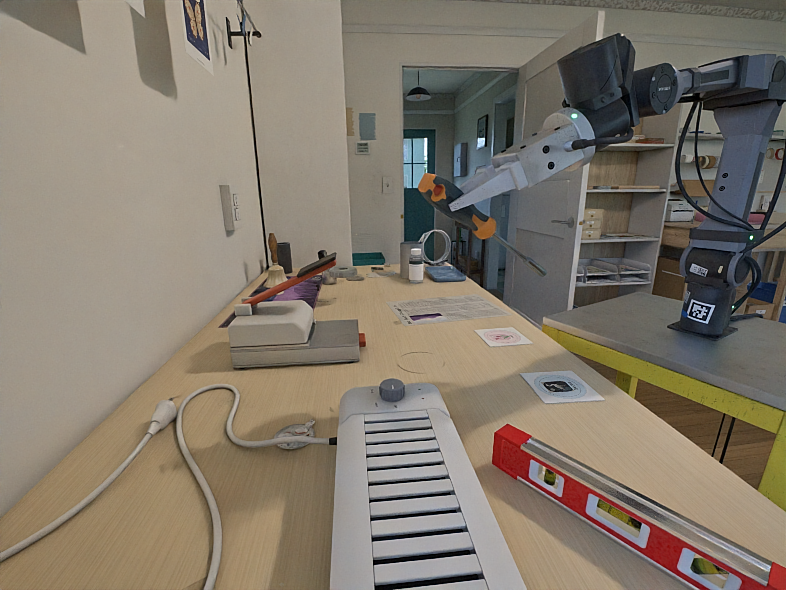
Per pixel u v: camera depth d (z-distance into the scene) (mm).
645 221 2844
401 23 2492
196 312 762
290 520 308
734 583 222
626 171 2903
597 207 2962
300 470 365
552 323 718
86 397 435
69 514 306
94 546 283
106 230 487
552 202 2293
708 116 2858
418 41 2532
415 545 211
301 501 327
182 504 325
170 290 656
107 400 473
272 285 1076
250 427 435
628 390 922
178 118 710
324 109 1265
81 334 433
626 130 402
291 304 653
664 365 547
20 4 355
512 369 563
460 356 611
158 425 416
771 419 443
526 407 463
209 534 295
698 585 237
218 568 264
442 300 924
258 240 1295
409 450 292
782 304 2669
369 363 593
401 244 1147
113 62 509
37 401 365
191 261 748
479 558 202
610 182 2915
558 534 289
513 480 346
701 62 2739
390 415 338
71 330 417
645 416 436
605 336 631
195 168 784
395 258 2938
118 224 513
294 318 582
